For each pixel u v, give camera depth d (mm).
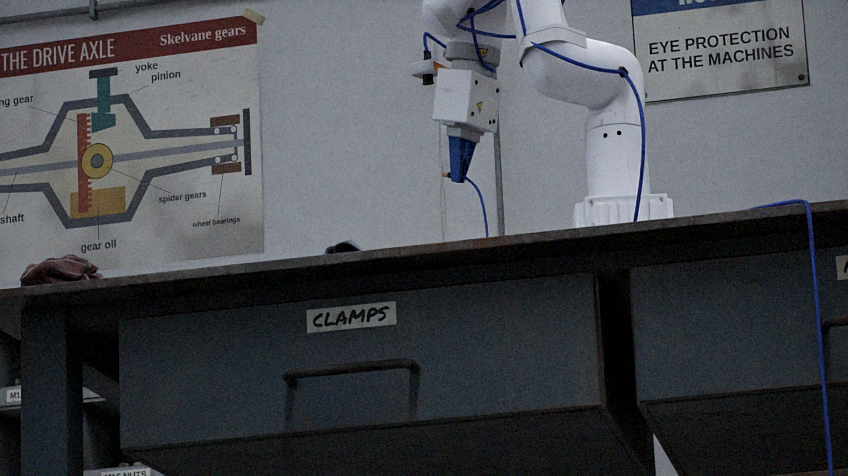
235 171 5750
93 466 5428
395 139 5685
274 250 5687
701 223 2619
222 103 5798
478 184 5615
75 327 2835
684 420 2750
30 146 5886
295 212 5698
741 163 5490
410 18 5748
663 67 5578
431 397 2689
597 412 2677
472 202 5608
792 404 2689
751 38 5549
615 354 2812
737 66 5541
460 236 5595
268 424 2723
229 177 5750
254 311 2758
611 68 2931
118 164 5823
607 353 2726
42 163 5868
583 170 5567
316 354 2730
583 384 2655
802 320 2619
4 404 5418
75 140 5863
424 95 5695
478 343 2692
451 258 2703
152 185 5790
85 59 5907
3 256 5833
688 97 5548
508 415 2679
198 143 5787
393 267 2729
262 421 2726
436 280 2737
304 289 2769
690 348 2638
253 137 5761
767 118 5501
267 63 5801
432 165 5650
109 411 5491
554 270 2710
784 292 2630
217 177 5757
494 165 5617
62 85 5905
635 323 2658
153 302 2806
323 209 5684
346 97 5737
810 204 2597
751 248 2667
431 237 5610
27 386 2811
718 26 5573
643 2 5626
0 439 5478
